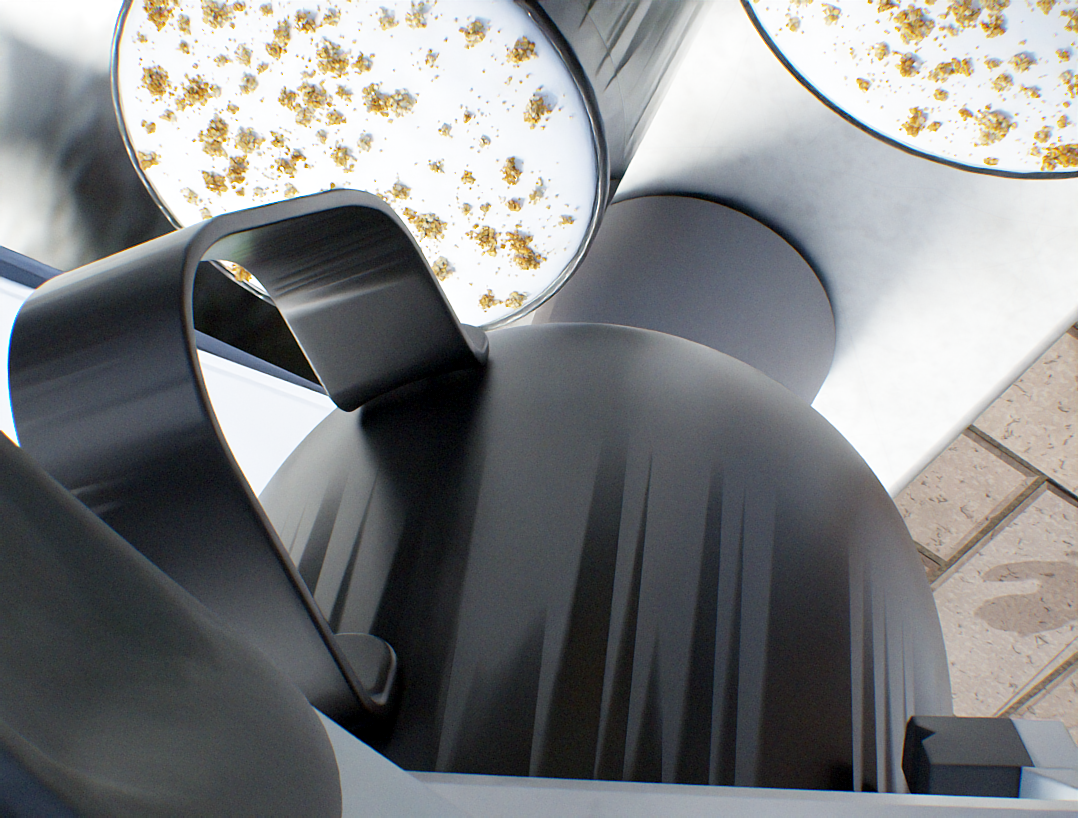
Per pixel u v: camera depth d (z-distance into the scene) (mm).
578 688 242
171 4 422
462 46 408
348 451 294
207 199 444
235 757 82
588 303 520
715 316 516
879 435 565
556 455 279
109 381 224
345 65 415
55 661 83
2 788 71
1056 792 230
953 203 522
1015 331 537
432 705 240
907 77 383
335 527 278
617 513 270
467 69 411
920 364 550
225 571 227
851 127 518
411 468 282
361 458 290
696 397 296
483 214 427
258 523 224
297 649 230
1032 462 1666
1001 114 386
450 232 431
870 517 298
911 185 522
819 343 538
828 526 286
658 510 272
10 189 598
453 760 232
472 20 406
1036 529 1697
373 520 275
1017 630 1757
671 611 256
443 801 95
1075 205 513
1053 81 378
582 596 255
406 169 425
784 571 272
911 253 532
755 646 257
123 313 226
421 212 430
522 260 431
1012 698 1801
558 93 412
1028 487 1682
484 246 429
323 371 298
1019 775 235
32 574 87
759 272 528
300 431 566
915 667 283
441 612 254
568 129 415
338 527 278
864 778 252
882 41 383
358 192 277
